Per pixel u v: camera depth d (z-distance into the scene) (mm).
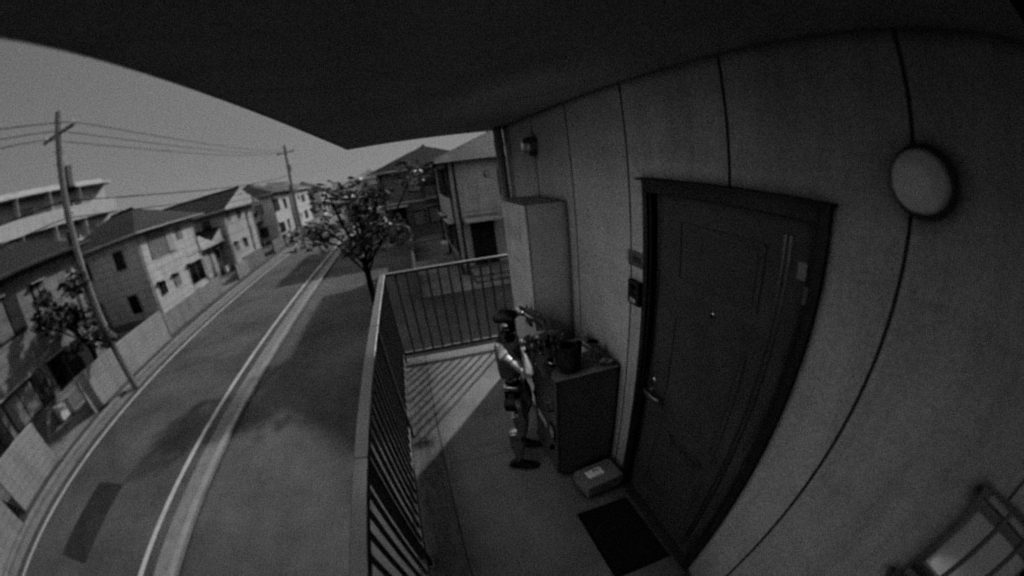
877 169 485
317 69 771
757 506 986
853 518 554
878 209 515
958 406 313
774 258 908
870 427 573
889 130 413
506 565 1684
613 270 1901
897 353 508
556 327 2613
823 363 748
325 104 1199
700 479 1393
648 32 695
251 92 796
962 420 292
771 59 642
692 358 1404
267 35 479
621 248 1770
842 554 541
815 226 713
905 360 484
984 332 262
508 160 3264
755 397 1055
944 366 369
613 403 2135
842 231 635
